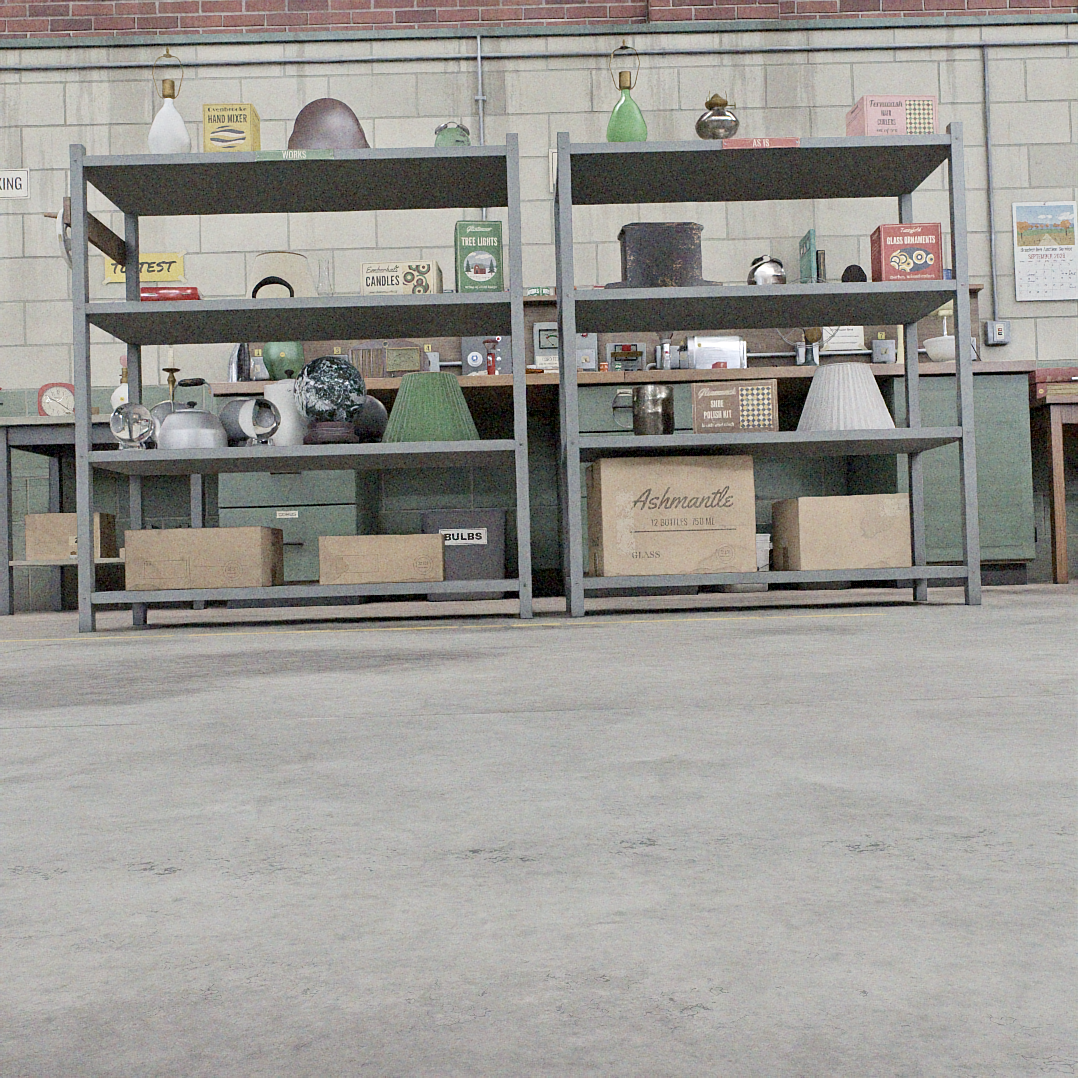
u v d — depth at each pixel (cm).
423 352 493.9
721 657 161.2
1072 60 551.9
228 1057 32.2
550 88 548.4
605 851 54.0
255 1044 33.0
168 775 78.4
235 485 468.6
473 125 547.6
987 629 203.7
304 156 302.3
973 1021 33.1
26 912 46.9
